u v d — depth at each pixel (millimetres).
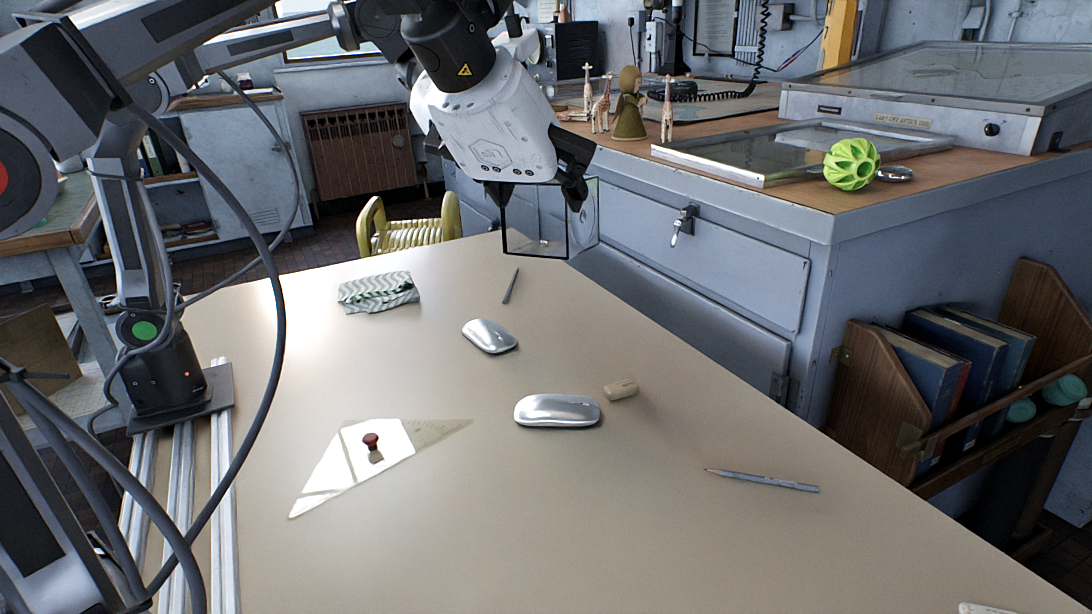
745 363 1057
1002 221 1043
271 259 421
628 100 1250
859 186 863
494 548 601
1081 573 1422
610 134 1358
